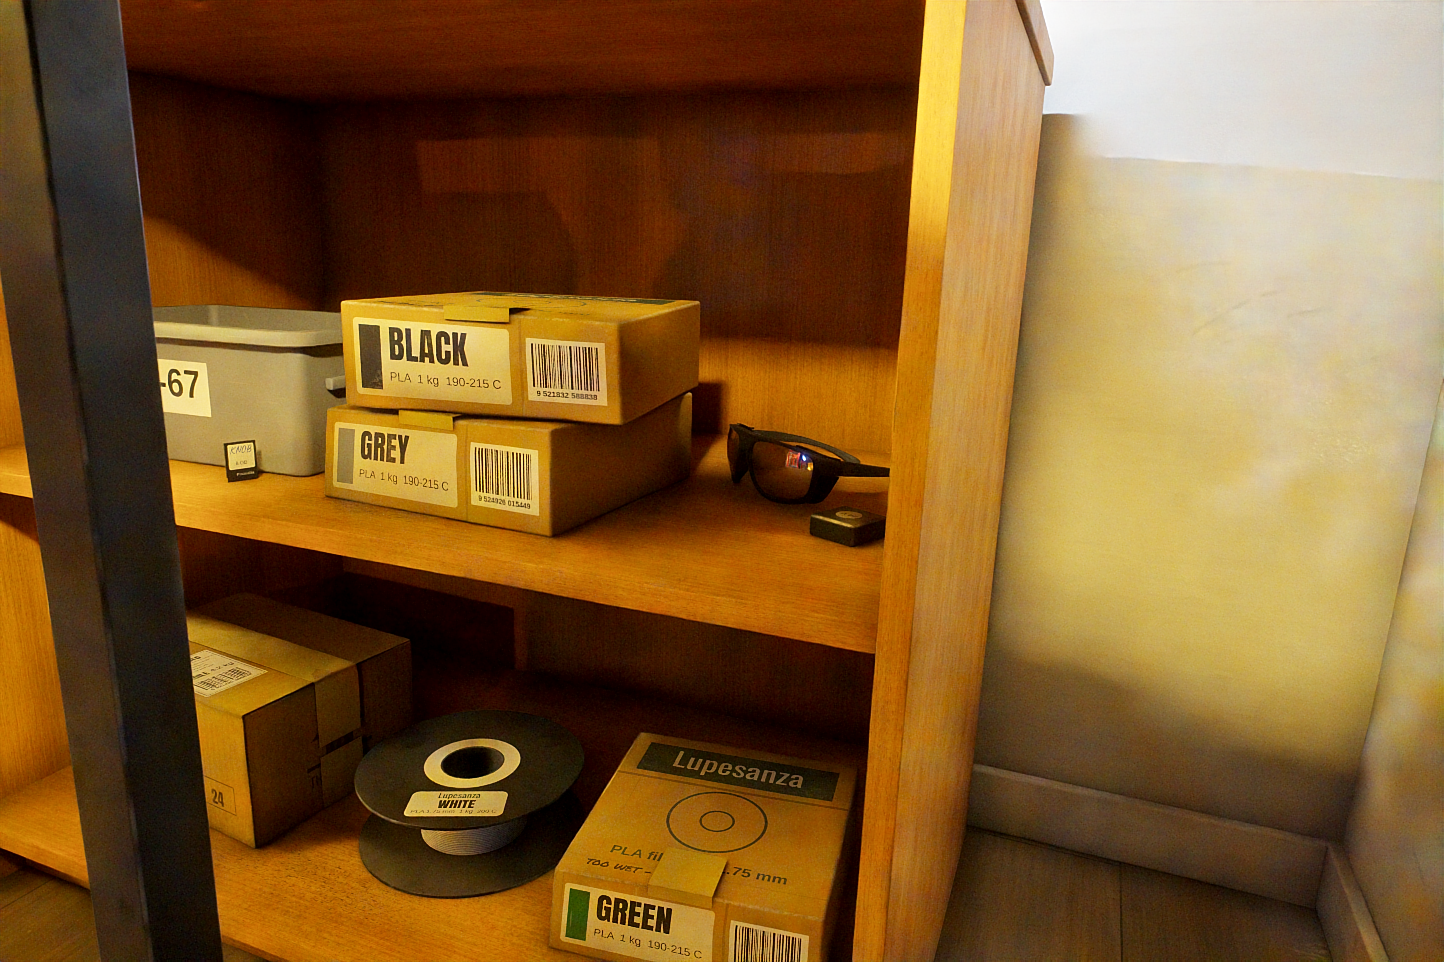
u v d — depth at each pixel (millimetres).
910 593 475
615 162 998
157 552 328
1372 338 810
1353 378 821
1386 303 801
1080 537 935
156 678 333
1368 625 857
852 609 526
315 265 1161
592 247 1029
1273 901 924
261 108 1062
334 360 785
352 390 673
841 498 766
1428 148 769
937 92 421
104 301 300
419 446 668
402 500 684
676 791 804
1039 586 960
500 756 866
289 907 754
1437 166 769
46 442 305
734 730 1057
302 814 863
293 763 846
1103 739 969
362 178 1122
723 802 791
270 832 834
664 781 818
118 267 303
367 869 801
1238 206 827
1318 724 890
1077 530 935
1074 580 946
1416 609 791
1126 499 912
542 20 658
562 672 1165
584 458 658
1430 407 805
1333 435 836
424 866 805
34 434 307
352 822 867
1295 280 822
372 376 668
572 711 1088
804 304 954
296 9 650
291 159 1109
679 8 613
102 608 313
